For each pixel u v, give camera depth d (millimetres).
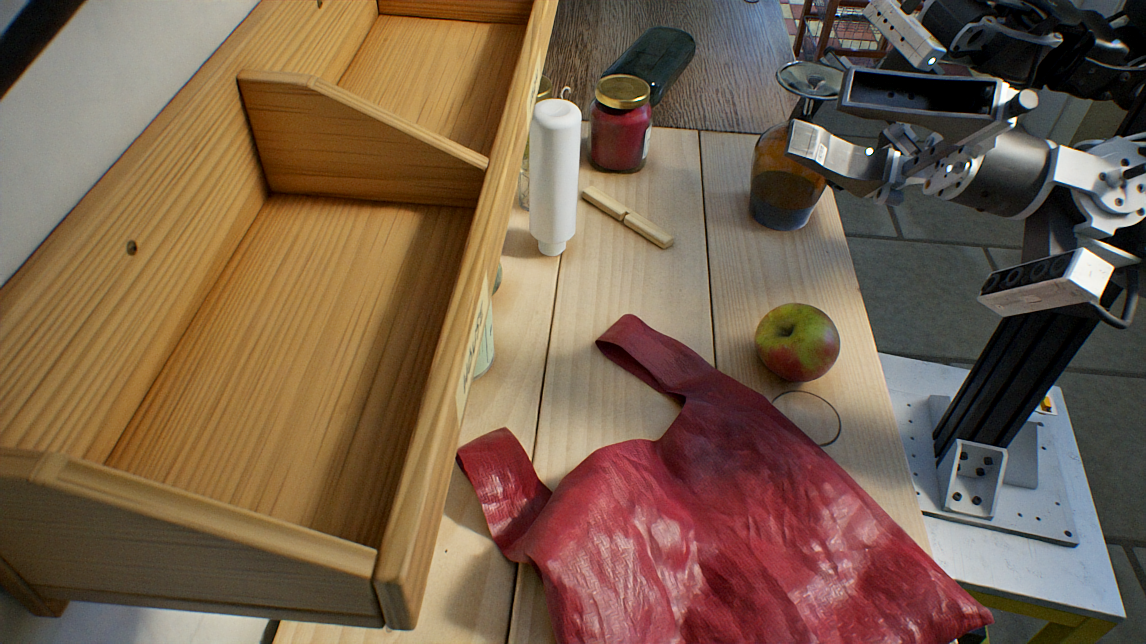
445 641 536
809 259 852
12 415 272
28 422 280
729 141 1020
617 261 835
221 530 250
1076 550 954
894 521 599
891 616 530
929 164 530
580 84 1105
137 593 284
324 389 359
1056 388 1145
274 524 259
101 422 322
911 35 737
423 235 442
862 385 723
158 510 244
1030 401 902
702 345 751
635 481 599
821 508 593
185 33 386
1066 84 806
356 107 420
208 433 338
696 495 624
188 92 379
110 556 264
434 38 621
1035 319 822
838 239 880
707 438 646
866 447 672
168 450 331
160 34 365
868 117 471
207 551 256
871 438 679
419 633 540
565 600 511
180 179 367
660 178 951
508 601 559
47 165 298
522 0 629
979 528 970
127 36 340
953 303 1981
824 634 524
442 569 574
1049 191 499
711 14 1298
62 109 304
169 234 361
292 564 259
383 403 354
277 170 452
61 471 238
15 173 282
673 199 921
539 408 699
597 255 841
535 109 725
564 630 511
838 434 680
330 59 546
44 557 269
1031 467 976
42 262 287
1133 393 1786
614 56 1172
